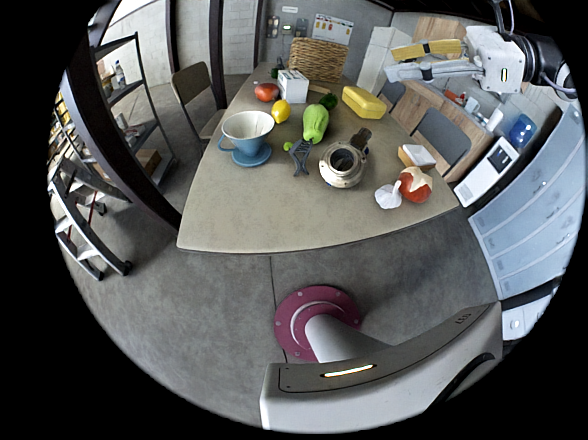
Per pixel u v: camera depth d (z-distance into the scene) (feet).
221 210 0.798
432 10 4.497
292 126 1.530
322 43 2.330
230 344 1.204
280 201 0.933
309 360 1.211
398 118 8.001
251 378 0.751
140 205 1.150
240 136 1.070
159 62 6.757
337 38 9.615
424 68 0.448
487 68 0.262
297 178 1.085
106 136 0.537
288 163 1.168
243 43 8.574
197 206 0.767
